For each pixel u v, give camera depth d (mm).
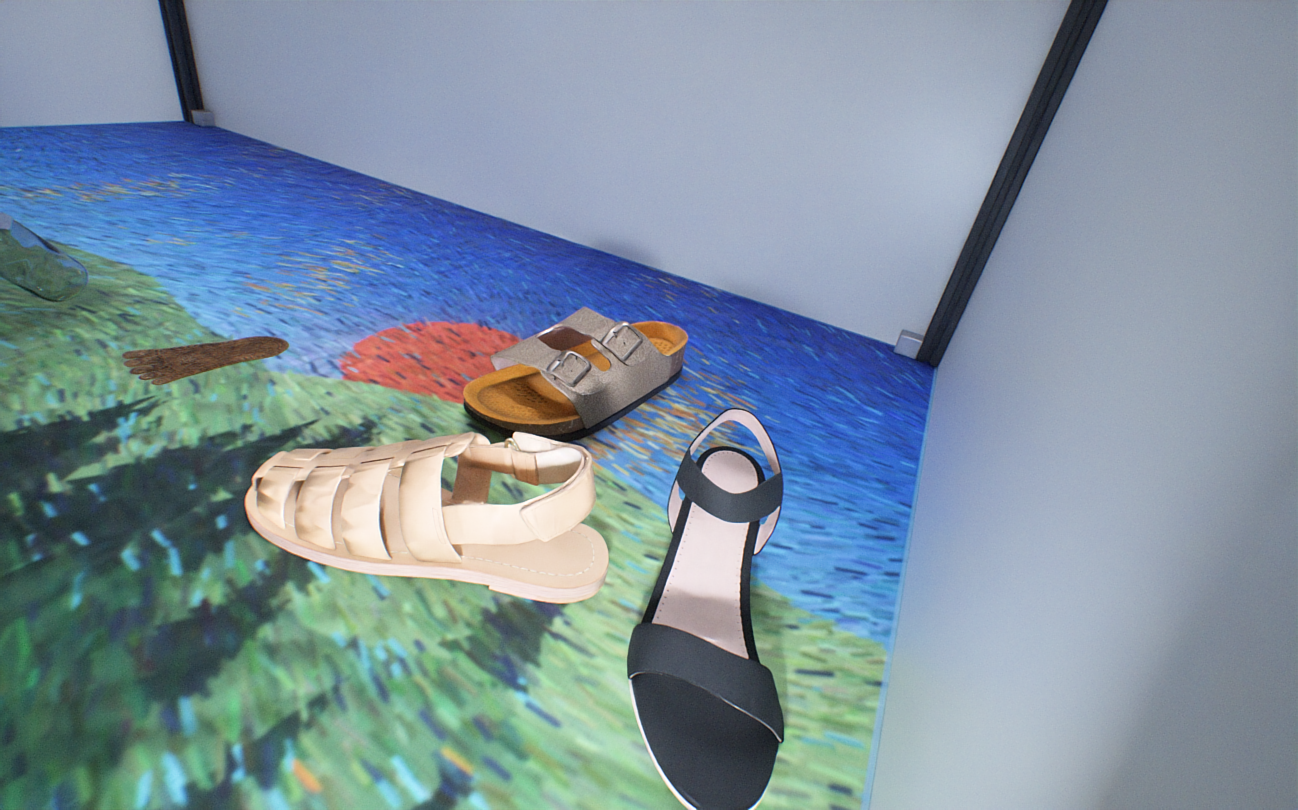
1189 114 254
